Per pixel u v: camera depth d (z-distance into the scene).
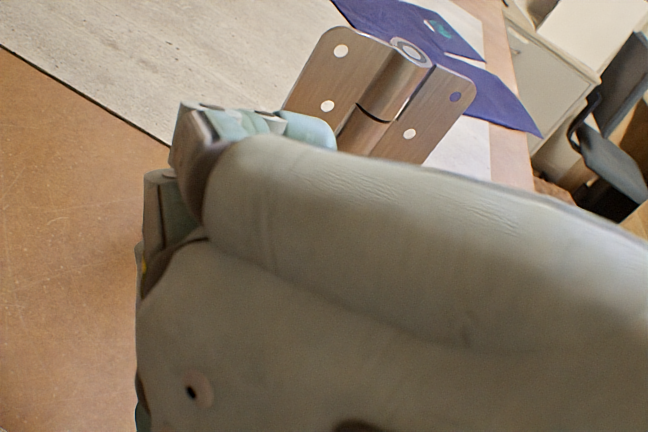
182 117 0.113
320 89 0.256
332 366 0.066
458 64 0.719
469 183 0.067
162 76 0.391
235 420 0.075
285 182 0.072
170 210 0.108
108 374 0.230
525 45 2.302
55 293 0.243
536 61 2.328
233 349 0.072
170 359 0.081
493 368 0.058
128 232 0.287
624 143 2.870
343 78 0.253
